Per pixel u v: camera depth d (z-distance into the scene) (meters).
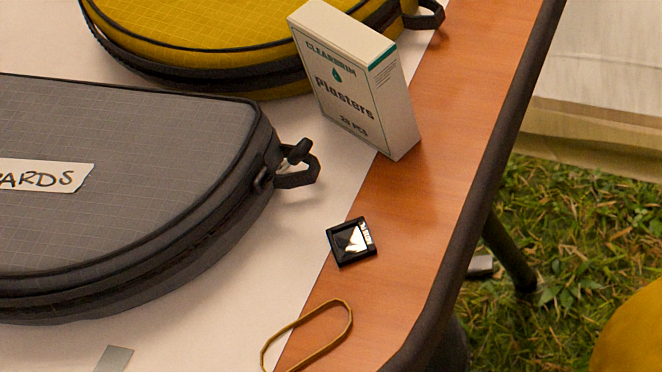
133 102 0.545
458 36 0.650
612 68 1.351
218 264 0.541
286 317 0.522
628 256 1.405
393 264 0.544
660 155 1.479
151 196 0.507
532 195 1.467
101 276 0.490
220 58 0.572
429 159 0.588
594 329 1.334
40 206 0.502
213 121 0.538
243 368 0.504
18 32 0.645
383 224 0.559
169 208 0.503
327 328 0.519
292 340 0.515
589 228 1.433
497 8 0.667
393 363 0.509
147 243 0.495
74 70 0.626
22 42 0.640
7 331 0.514
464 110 0.612
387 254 0.547
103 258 0.486
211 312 0.523
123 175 0.515
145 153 0.523
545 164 1.503
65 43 0.640
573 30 1.307
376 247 0.550
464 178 0.580
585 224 1.437
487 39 0.649
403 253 0.548
